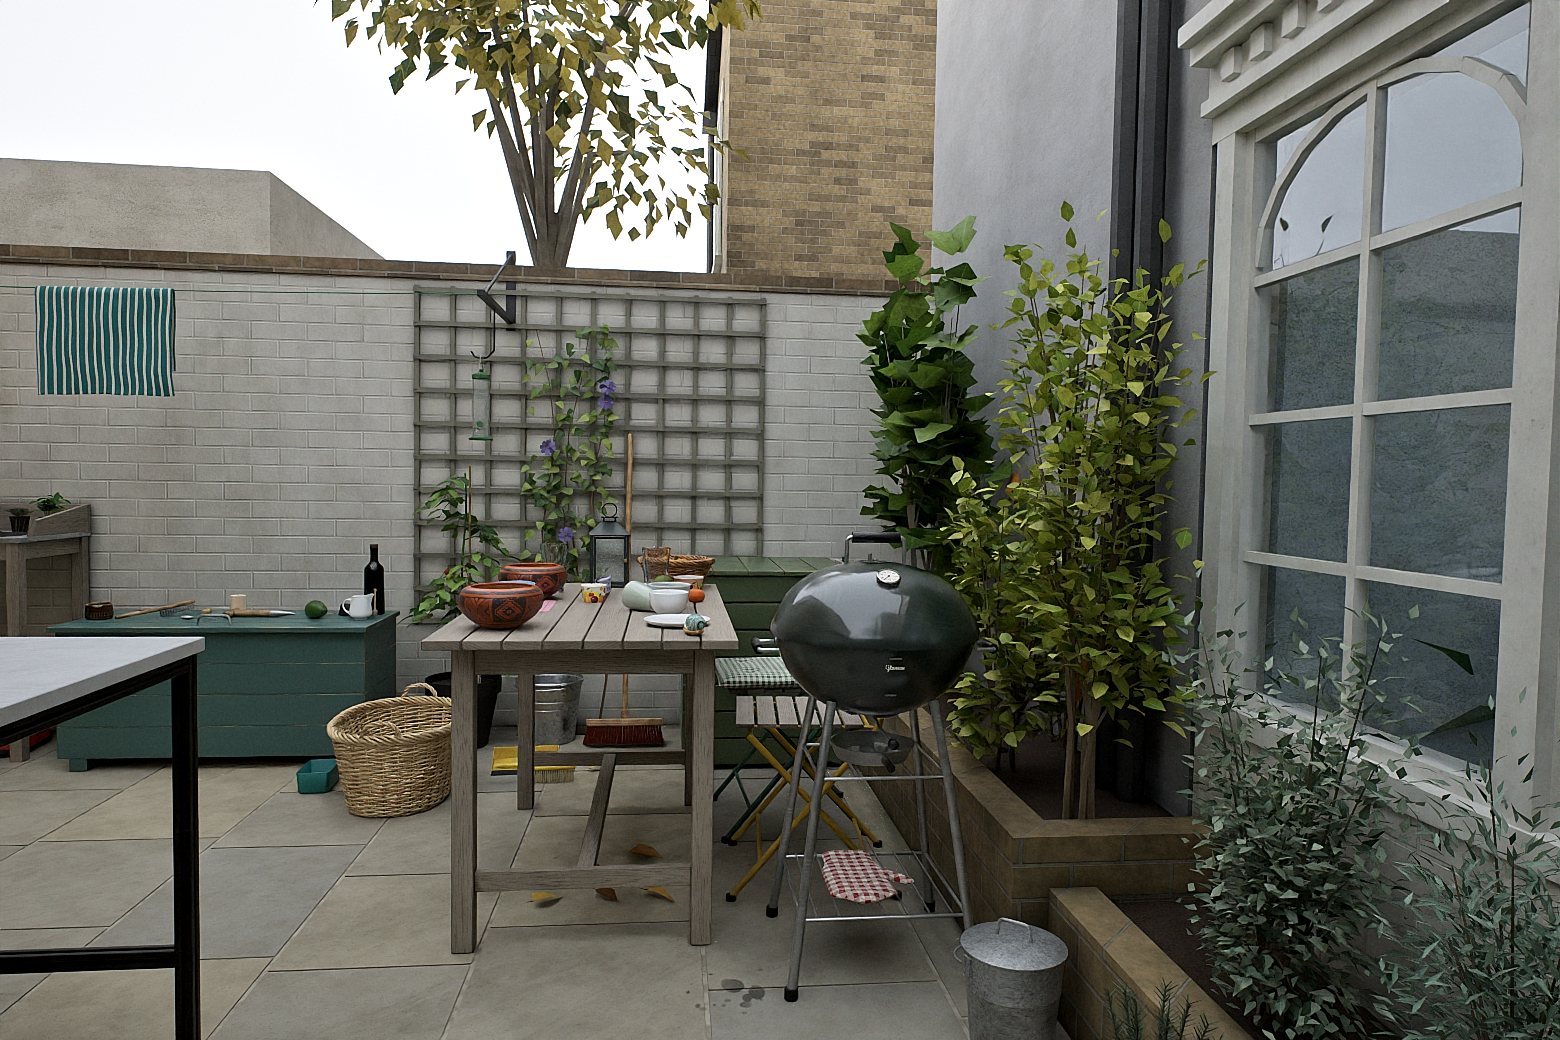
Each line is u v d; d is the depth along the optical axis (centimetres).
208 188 602.0
